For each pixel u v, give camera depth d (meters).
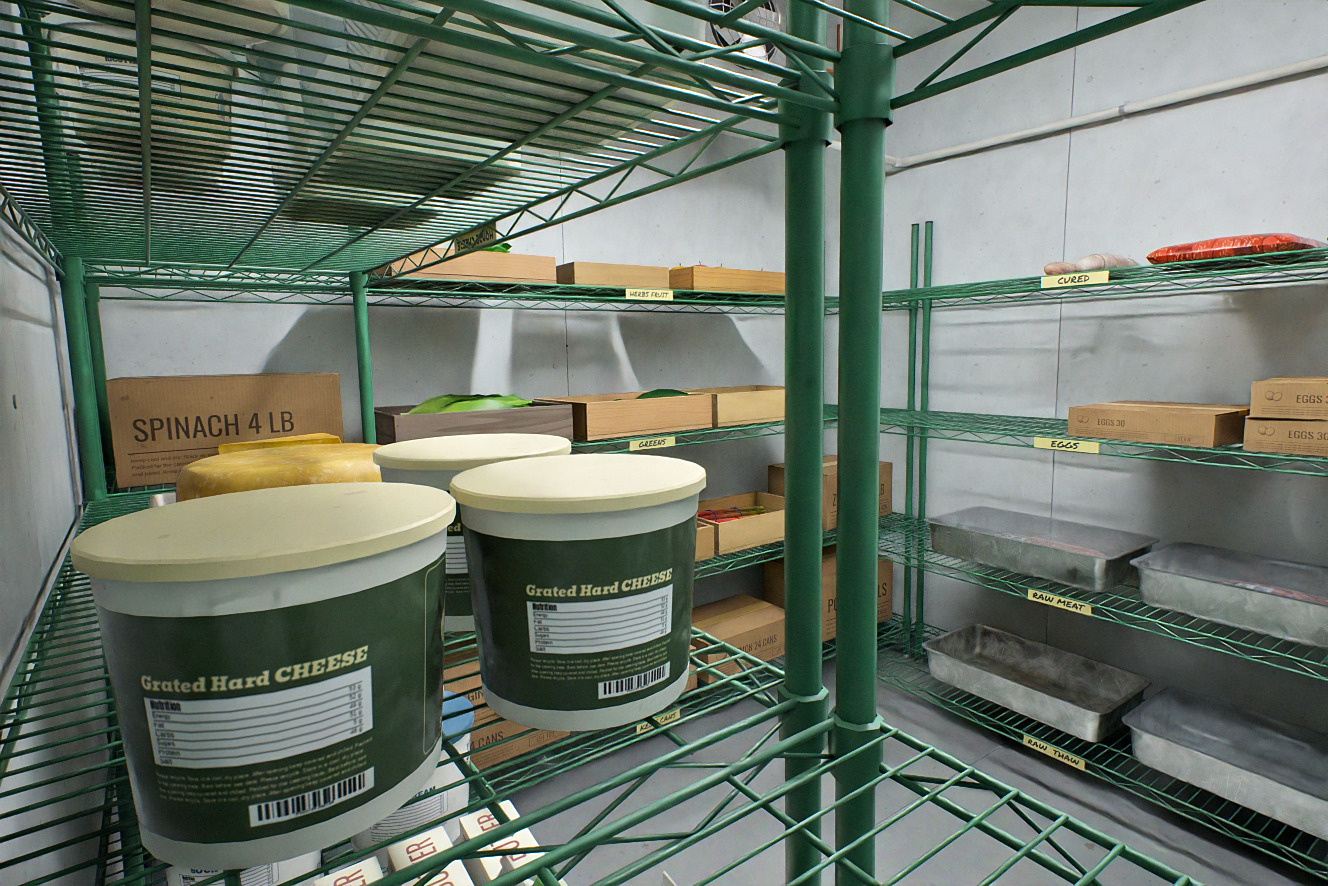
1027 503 2.309
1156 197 1.956
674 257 2.492
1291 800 1.513
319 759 0.329
